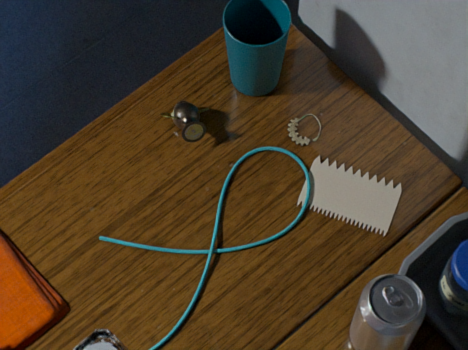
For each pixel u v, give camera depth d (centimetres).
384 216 117.7
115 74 213.4
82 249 116.1
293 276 114.6
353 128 123.1
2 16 220.0
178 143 122.2
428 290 113.7
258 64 117.3
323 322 112.3
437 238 111.4
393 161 121.1
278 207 118.4
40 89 211.8
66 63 214.5
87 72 213.6
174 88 125.6
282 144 122.1
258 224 117.5
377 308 100.4
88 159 121.3
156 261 115.5
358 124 123.3
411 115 124.7
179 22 219.2
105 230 117.2
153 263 115.4
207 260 114.8
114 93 211.4
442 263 115.1
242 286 114.1
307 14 129.8
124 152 121.7
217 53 127.9
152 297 113.6
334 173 120.2
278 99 124.9
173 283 114.3
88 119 208.6
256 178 120.1
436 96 117.2
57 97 211.0
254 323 112.2
